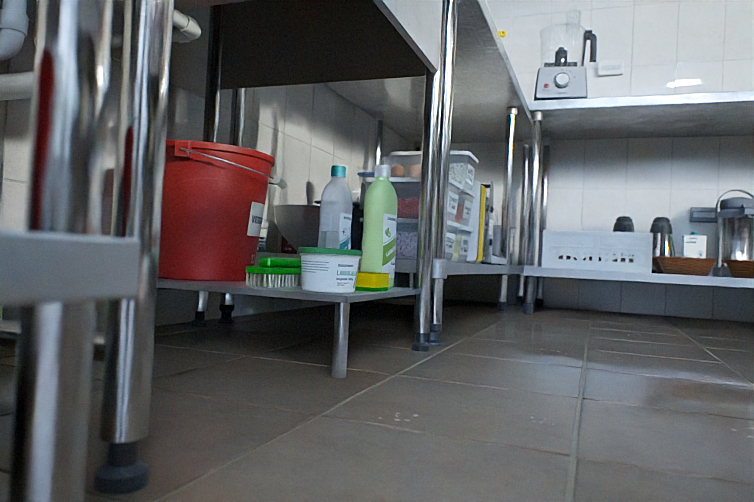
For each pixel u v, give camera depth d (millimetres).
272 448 585
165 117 482
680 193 2797
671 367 1239
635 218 2863
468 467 561
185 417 678
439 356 1219
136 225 463
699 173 2770
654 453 636
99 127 327
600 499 500
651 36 2865
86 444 332
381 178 1237
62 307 313
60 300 295
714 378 1131
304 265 1017
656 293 2818
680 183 2798
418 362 1137
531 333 1743
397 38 1335
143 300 467
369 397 826
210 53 1498
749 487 546
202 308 1489
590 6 2972
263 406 750
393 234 1243
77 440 322
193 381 865
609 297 2893
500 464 575
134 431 465
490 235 2074
